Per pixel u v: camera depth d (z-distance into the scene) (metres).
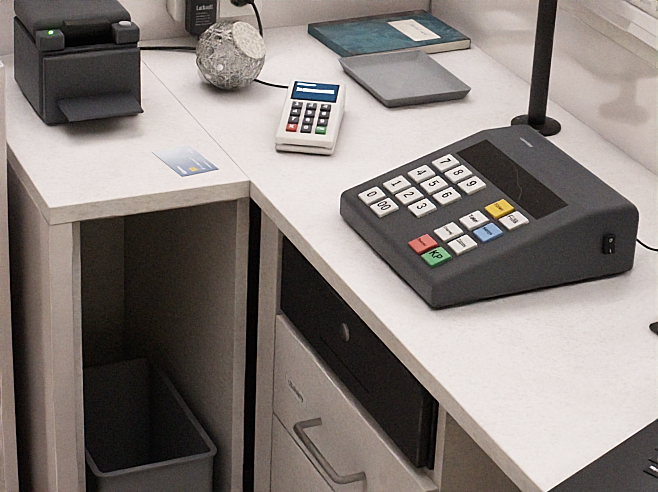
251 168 2.273
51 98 2.316
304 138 2.321
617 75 2.443
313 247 2.084
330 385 2.123
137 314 2.735
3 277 2.240
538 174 2.115
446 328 1.933
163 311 2.613
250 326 2.947
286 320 2.246
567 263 2.037
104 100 2.339
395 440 1.972
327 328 2.109
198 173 2.241
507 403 1.798
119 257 2.762
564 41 2.556
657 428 1.751
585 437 1.752
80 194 2.148
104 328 2.792
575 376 1.863
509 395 1.814
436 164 2.163
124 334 2.812
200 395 2.504
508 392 1.819
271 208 2.188
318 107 2.392
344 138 2.394
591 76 2.502
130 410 2.638
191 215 2.449
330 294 2.089
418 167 2.171
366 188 2.147
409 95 2.556
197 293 2.463
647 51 2.373
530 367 1.872
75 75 2.325
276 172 2.269
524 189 2.089
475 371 1.852
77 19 2.347
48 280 2.150
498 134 2.216
